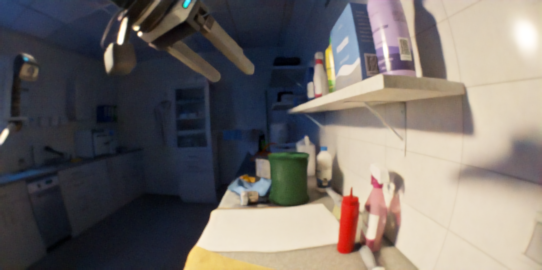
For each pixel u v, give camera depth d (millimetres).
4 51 782
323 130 1230
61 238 1234
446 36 255
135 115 3262
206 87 2821
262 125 3209
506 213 117
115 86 3205
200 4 185
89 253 1304
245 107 3202
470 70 212
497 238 121
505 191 131
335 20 846
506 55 120
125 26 143
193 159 2879
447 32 249
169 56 3166
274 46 3129
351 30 416
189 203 2953
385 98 382
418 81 237
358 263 412
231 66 3183
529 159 87
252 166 1689
